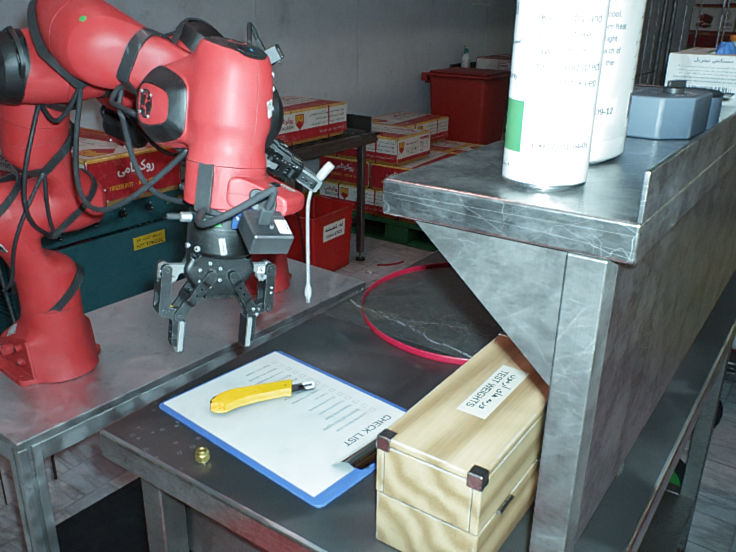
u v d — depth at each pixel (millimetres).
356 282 1872
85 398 1305
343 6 4578
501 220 516
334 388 1023
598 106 602
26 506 1218
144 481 948
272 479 829
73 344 1365
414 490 689
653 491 824
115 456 913
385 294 1365
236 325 1611
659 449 903
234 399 960
